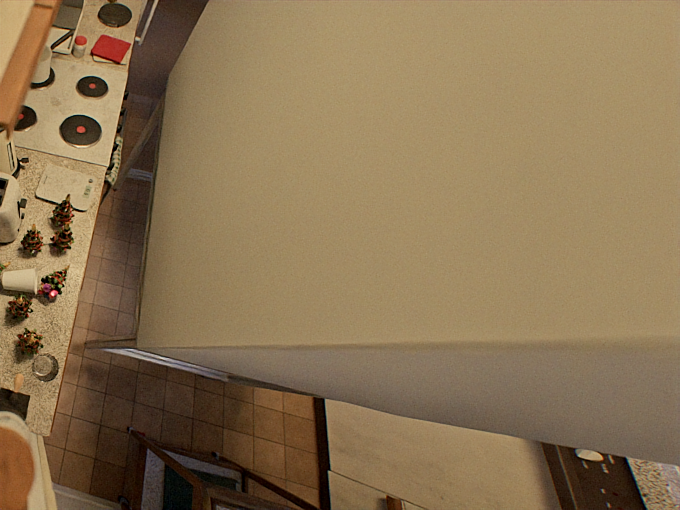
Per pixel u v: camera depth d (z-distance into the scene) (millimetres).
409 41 300
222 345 470
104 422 1498
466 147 236
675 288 146
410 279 251
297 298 356
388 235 276
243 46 644
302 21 471
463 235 226
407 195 269
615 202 167
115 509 1313
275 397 1551
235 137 584
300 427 1502
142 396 1544
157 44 2535
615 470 725
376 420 1221
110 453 1450
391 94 305
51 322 769
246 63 613
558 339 174
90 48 1151
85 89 1060
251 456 1454
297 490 1407
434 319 230
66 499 1297
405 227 264
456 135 244
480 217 219
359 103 338
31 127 998
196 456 1237
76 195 888
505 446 894
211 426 1498
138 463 1258
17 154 962
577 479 769
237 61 654
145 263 942
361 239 299
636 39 173
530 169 201
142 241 1864
